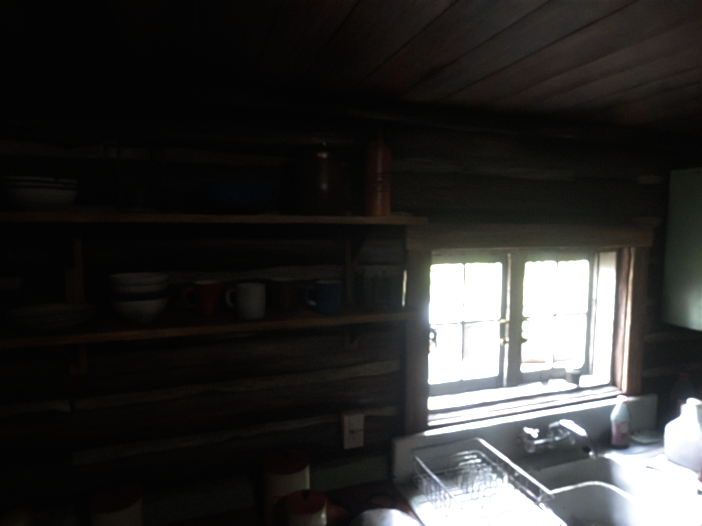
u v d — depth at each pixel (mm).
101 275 1336
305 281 1513
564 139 1855
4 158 1203
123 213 1063
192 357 1399
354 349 1581
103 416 1331
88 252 1275
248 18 893
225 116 1378
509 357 1954
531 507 1479
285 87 1344
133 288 1124
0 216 981
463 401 1812
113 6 846
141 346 1366
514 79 1254
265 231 1447
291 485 1330
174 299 1364
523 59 1102
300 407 1533
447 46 1026
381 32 953
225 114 1379
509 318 1936
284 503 1330
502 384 1978
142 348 1363
